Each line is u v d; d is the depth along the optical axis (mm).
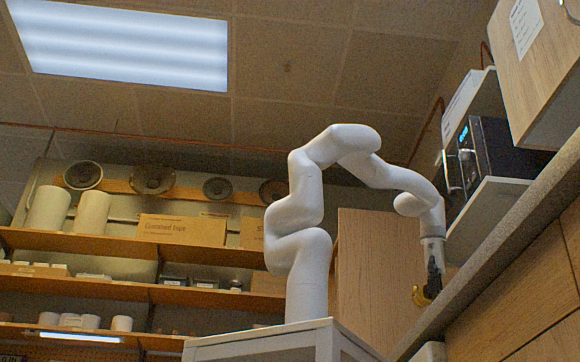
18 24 2926
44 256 3135
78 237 2927
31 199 3333
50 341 2781
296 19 2822
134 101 3396
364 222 2629
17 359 2711
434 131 3242
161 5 2786
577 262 752
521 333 886
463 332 1122
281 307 2937
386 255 2539
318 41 2935
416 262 2534
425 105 3308
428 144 3335
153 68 3148
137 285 2788
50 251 3083
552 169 765
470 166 1654
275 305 2918
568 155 728
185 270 3174
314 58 3035
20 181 4217
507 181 1520
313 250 1238
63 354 2801
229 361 1026
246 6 2769
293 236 1286
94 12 2837
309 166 1365
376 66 3063
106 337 2652
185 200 3439
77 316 2786
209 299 2891
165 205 3404
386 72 3097
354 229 2601
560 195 774
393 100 3284
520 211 846
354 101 3309
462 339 1123
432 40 2895
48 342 2797
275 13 2797
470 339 1084
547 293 820
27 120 3598
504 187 1536
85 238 2933
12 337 2756
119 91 3331
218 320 3026
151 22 2873
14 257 3113
